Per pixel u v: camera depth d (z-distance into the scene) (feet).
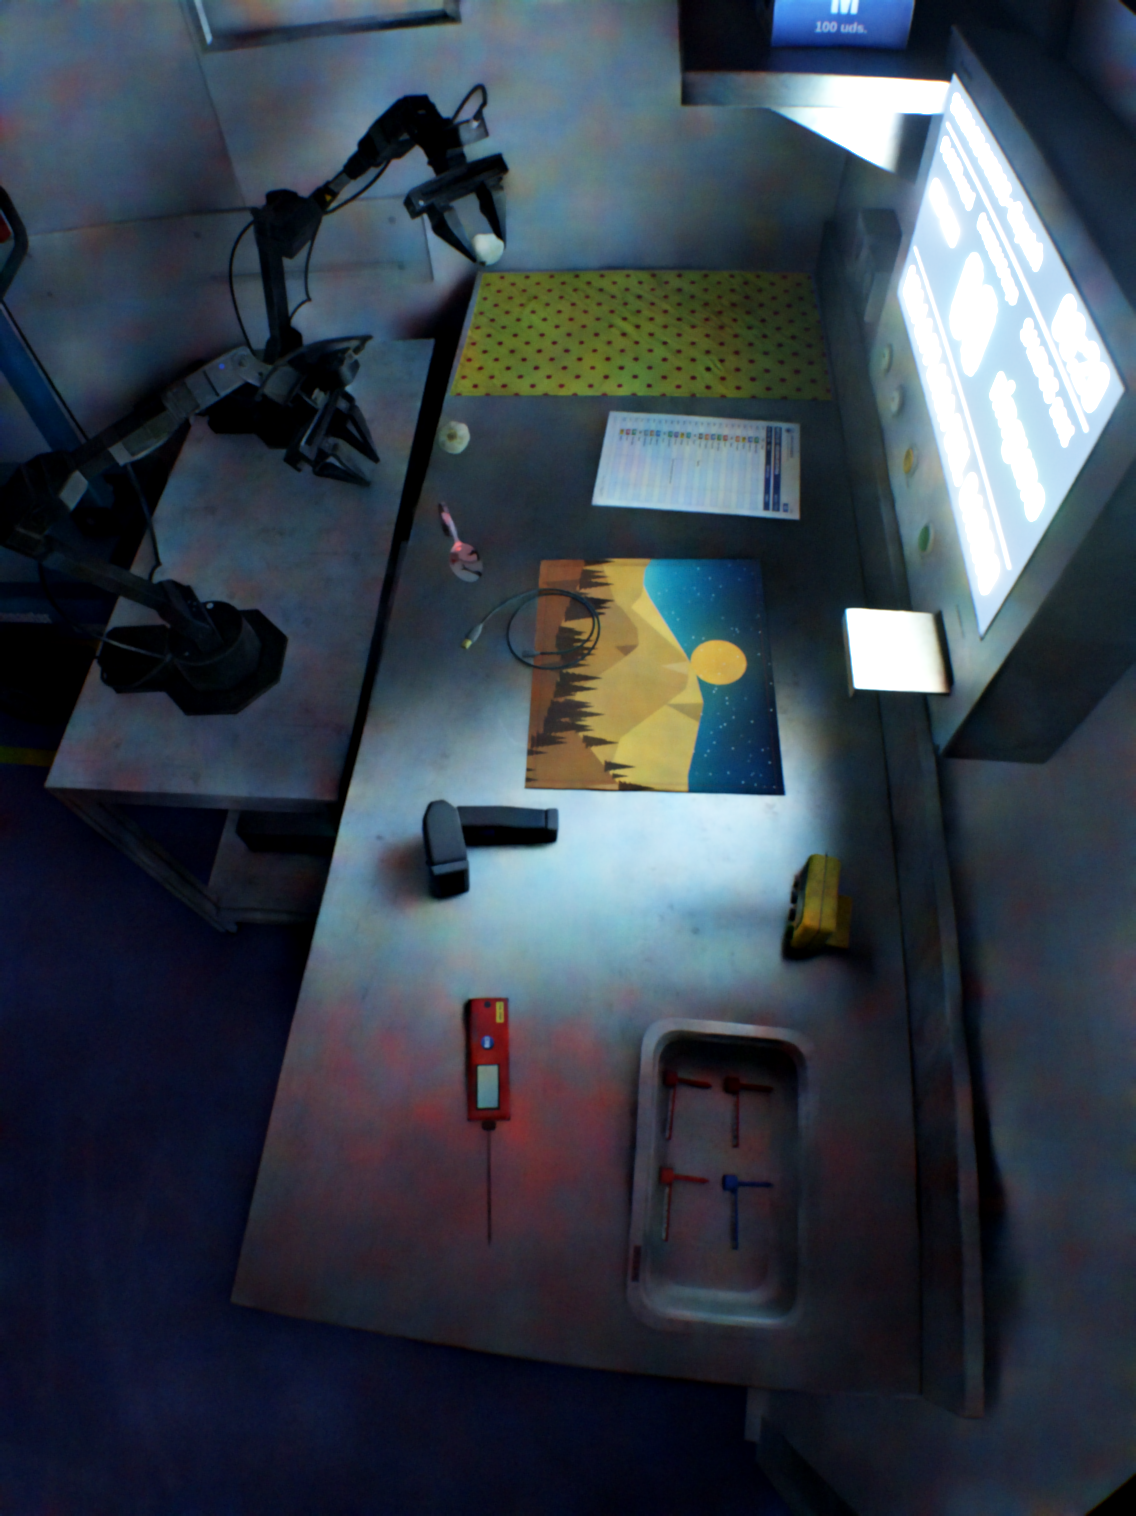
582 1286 2.403
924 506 2.340
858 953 2.817
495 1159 2.615
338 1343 4.796
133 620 4.641
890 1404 2.601
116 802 4.226
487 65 4.316
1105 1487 1.280
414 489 7.194
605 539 3.893
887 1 2.043
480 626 3.674
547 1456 4.383
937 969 2.488
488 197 3.588
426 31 4.189
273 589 4.642
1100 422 1.378
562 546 3.899
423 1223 2.539
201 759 4.115
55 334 6.251
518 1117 2.672
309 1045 2.859
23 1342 4.904
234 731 4.180
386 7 4.084
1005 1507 1.667
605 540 3.890
